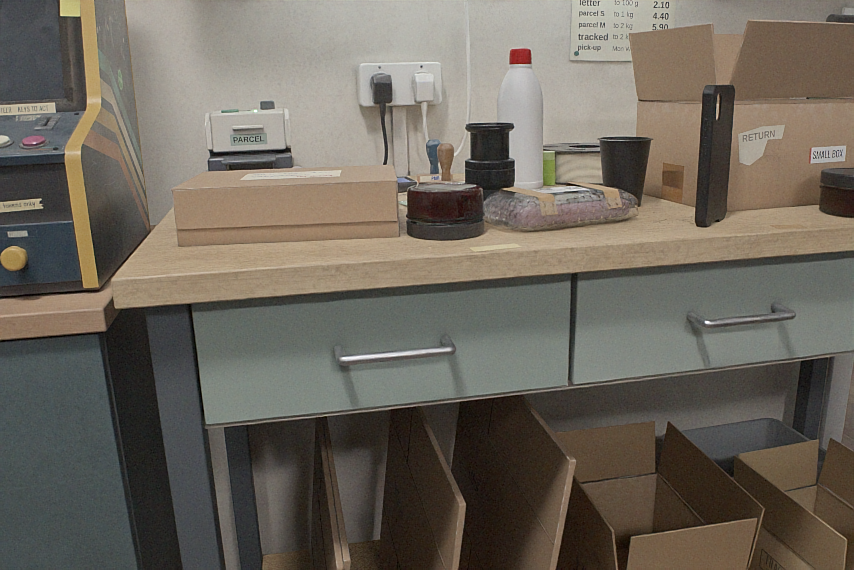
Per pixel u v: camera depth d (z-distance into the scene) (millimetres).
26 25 861
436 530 949
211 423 716
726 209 827
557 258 715
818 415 1552
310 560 1310
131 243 995
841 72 855
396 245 732
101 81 882
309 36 1215
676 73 902
